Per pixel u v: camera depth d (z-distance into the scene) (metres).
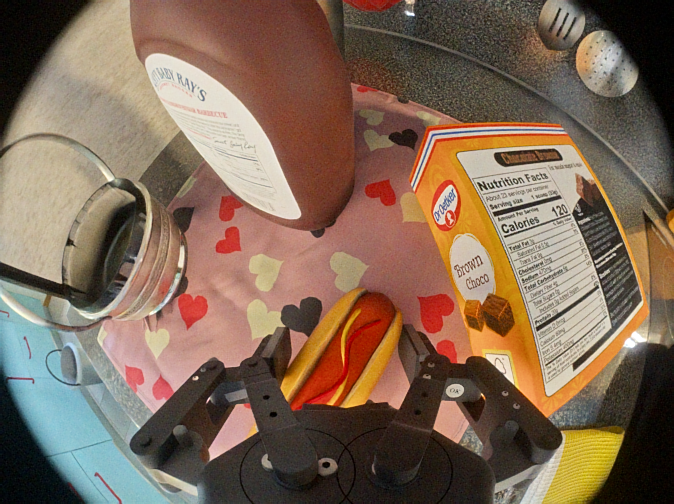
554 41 0.143
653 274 0.138
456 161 0.120
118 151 0.173
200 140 0.096
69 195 0.137
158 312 0.158
